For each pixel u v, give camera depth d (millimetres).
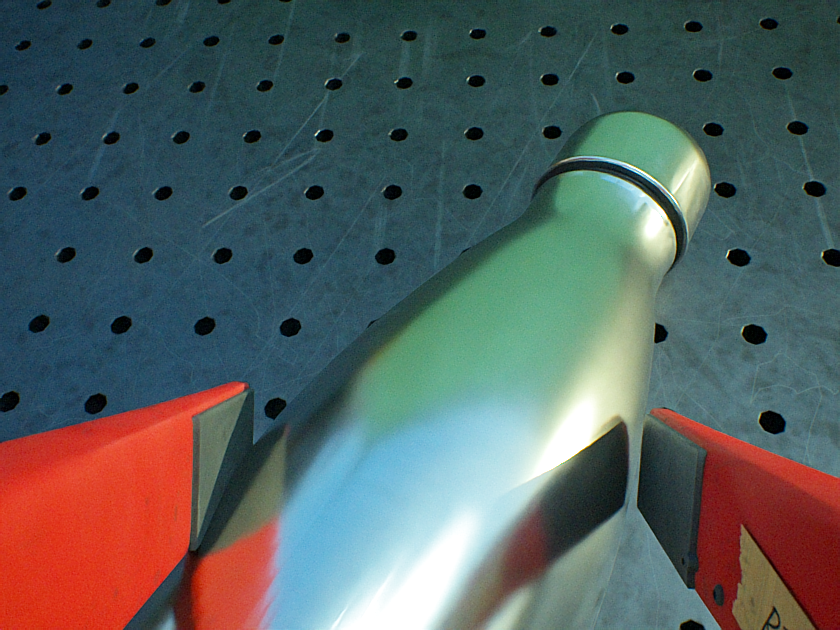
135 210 231
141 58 270
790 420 177
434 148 234
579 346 128
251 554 101
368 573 97
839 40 244
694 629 162
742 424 178
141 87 262
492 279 136
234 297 210
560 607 108
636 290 147
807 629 70
